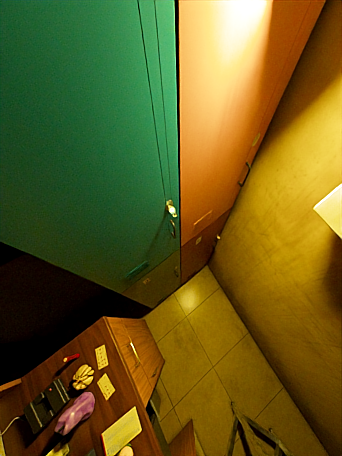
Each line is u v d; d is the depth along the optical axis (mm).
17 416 645
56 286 1051
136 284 787
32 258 804
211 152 436
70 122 222
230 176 604
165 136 315
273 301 988
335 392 927
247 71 345
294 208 601
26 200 254
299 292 772
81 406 591
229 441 1307
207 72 290
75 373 677
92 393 662
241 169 623
